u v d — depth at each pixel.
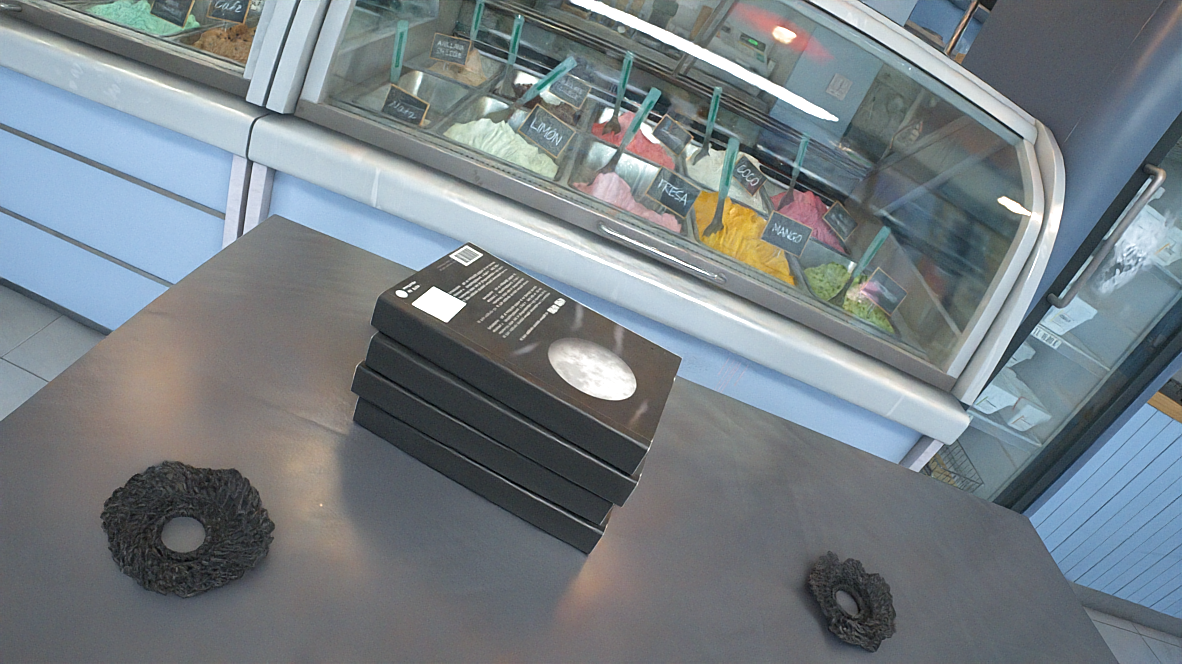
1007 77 1.219
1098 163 0.929
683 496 0.508
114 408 0.341
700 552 0.460
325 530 0.347
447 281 0.427
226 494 0.325
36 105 0.885
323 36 0.854
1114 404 1.183
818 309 1.033
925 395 1.024
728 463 0.573
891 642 0.448
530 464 0.395
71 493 0.283
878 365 1.041
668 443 0.562
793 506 0.556
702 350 1.045
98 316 1.127
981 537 0.646
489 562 0.379
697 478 0.536
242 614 0.281
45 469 0.285
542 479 0.397
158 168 0.941
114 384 0.355
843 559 0.517
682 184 1.139
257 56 0.863
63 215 1.003
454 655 0.316
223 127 0.853
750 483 0.560
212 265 0.501
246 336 0.450
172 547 0.291
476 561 0.375
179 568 0.275
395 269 0.619
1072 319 1.222
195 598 0.275
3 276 1.096
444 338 0.376
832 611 0.433
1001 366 1.160
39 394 0.319
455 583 0.356
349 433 0.418
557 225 0.956
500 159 1.057
